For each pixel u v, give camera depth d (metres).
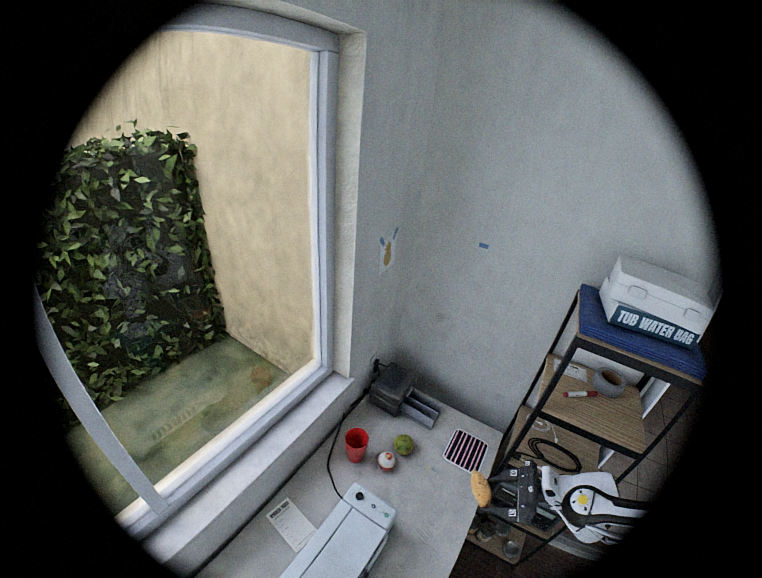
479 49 0.890
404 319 1.543
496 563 1.410
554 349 1.174
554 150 0.905
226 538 0.861
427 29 0.840
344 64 0.708
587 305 0.851
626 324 0.742
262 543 0.864
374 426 1.289
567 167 0.905
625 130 0.772
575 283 1.034
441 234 1.243
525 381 1.306
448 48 0.936
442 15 0.877
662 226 0.814
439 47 0.937
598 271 0.975
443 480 1.104
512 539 1.464
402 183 1.056
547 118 0.877
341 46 0.691
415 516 0.985
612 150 0.815
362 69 0.691
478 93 0.953
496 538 1.470
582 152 0.864
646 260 0.877
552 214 0.988
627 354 0.715
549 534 1.165
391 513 0.874
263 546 0.857
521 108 0.905
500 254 1.144
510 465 1.084
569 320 1.097
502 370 1.349
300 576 0.706
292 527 0.919
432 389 1.640
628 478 1.815
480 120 0.987
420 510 1.004
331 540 0.794
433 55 0.924
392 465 1.104
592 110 0.800
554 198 0.964
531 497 0.700
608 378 1.038
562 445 1.157
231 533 0.877
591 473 0.697
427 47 0.877
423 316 1.468
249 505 0.918
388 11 0.672
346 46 0.685
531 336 1.208
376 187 0.923
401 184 1.052
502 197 1.056
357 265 0.988
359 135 0.772
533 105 0.882
